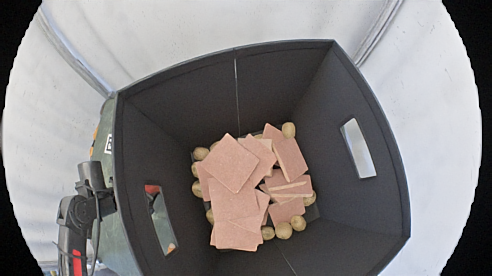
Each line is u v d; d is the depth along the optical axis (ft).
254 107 1.043
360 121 0.600
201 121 0.988
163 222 1.260
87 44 0.842
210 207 1.318
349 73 0.573
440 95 0.283
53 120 0.743
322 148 1.030
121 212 0.337
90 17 0.552
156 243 0.438
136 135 0.586
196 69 0.563
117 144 0.429
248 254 1.006
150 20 0.917
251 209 0.973
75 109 1.126
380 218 0.494
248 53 0.566
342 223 0.881
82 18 0.518
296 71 0.774
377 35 0.750
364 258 0.381
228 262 0.930
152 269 0.326
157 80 0.529
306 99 1.063
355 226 0.720
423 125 0.482
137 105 0.607
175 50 1.345
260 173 1.179
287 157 1.183
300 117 1.245
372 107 0.497
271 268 0.695
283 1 0.845
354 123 1.404
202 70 0.581
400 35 0.520
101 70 1.283
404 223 0.313
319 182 1.180
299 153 1.308
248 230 0.918
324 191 1.117
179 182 0.950
